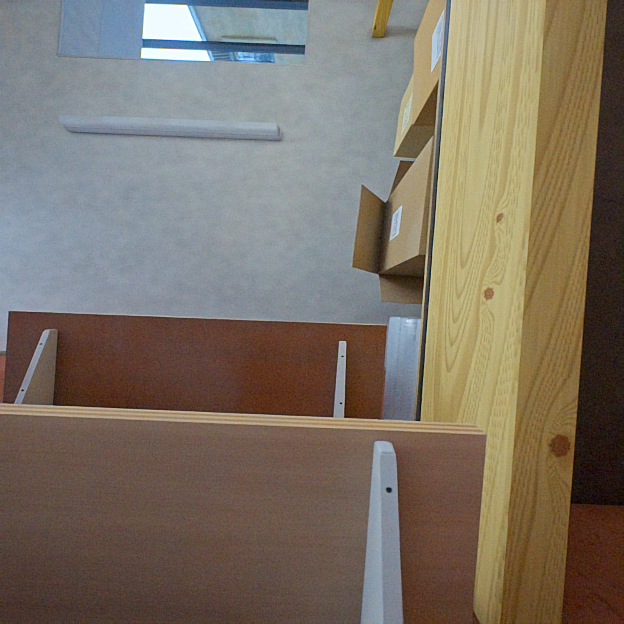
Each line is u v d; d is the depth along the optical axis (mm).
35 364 387
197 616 167
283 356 416
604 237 380
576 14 210
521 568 210
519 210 219
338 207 1135
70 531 167
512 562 210
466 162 305
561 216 210
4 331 1137
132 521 167
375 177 1135
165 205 1137
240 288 1136
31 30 1137
